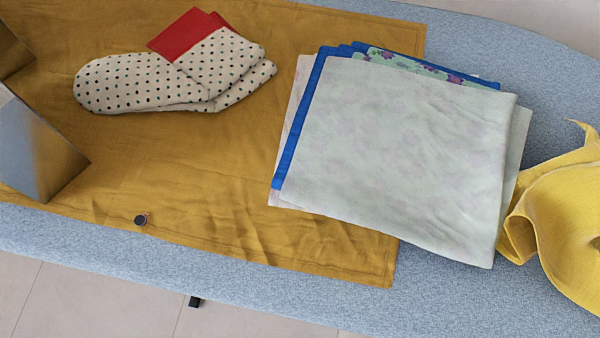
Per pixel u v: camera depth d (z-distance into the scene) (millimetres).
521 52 403
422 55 399
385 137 350
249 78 376
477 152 343
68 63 392
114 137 363
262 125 368
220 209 338
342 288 316
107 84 370
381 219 316
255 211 338
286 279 318
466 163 340
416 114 359
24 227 332
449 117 359
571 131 370
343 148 346
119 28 409
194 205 339
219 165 353
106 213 336
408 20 417
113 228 332
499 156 332
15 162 286
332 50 393
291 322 1132
